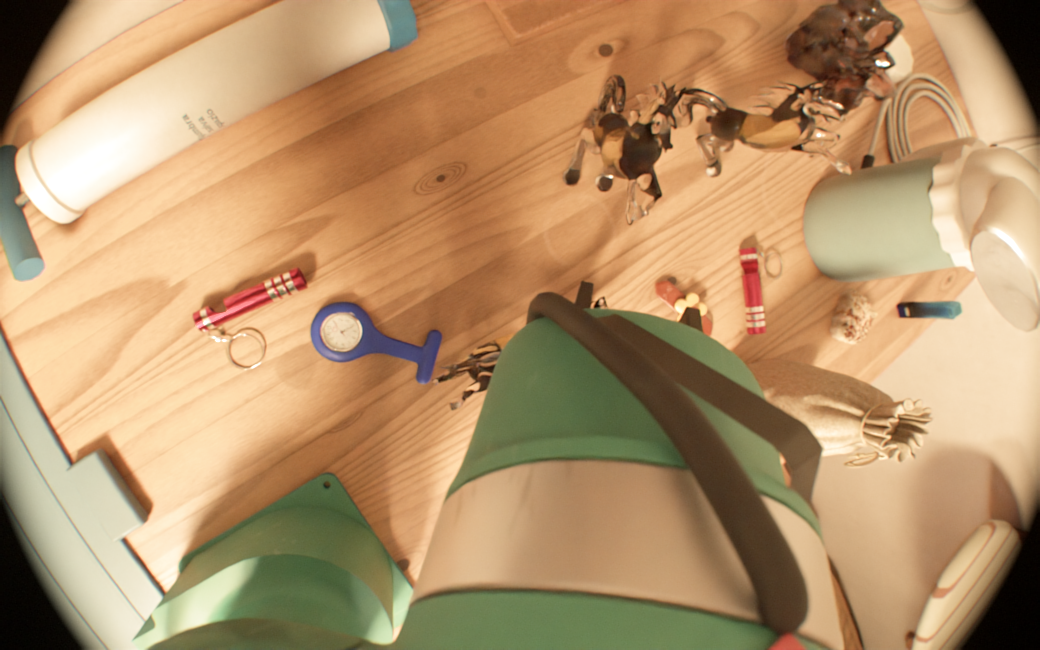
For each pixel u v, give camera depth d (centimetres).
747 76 41.8
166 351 30.3
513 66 36.2
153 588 29.5
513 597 5.9
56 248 28.2
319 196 32.8
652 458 7.1
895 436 28.9
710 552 6.0
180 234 30.4
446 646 5.9
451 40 34.9
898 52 45.1
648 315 11.9
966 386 70.9
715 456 6.2
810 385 32.6
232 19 30.9
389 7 28.7
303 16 27.1
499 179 36.0
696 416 6.7
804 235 43.1
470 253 35.5
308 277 32.7
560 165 37.2
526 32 34.8
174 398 30.5
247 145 31.5
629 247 38.8
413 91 34.3
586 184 37.8
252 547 26.4
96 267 29.0
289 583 25.3
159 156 27.4
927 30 49.1
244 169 31.5
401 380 34.3
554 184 37.1
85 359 28.9
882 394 31.2
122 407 29.5
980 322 63.8
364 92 33.4
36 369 27.9
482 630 5.8
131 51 29.2
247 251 31.6
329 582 26.1
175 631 23.8
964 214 29.5
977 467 74.9
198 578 25.2
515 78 36.2
